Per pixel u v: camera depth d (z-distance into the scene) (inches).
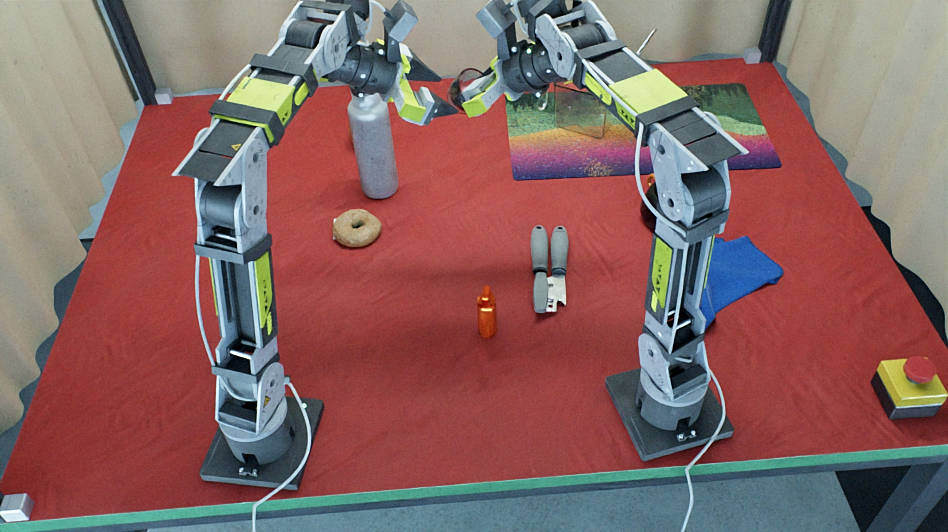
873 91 57.00
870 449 44.19
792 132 64.22
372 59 43.34
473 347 50.02
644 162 62.03
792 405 46.32
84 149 58.64
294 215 59.19
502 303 52.50
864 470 74.52
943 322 86.41
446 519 62.47
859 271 53.47
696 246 39.52
